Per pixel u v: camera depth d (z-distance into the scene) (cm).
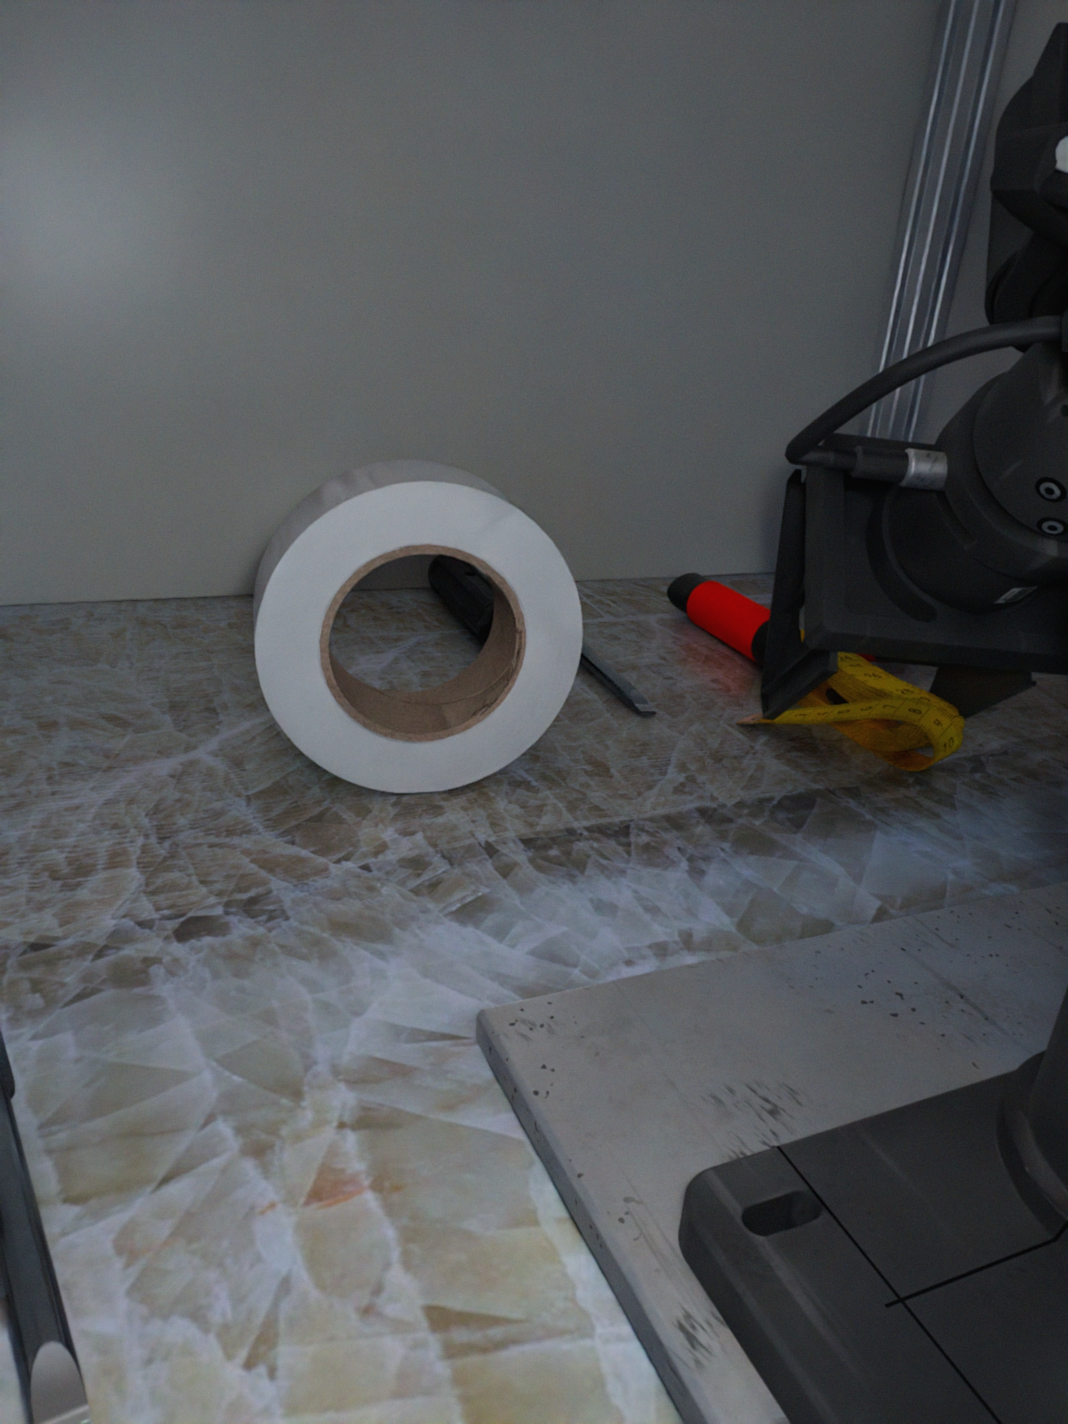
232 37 46.7
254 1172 20.8
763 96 57.6
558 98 53.3
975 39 58.2
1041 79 27.8
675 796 37.9
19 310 47.4
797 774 40.5
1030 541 28.8
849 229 63.0
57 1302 17.2
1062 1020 19.2
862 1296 16.9
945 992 26.4
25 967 26.2
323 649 33.7
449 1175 21.1
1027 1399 15.5
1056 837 37.2
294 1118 22.2
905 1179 19.3
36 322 47.9
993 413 27.9
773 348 64.0
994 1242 18.1
